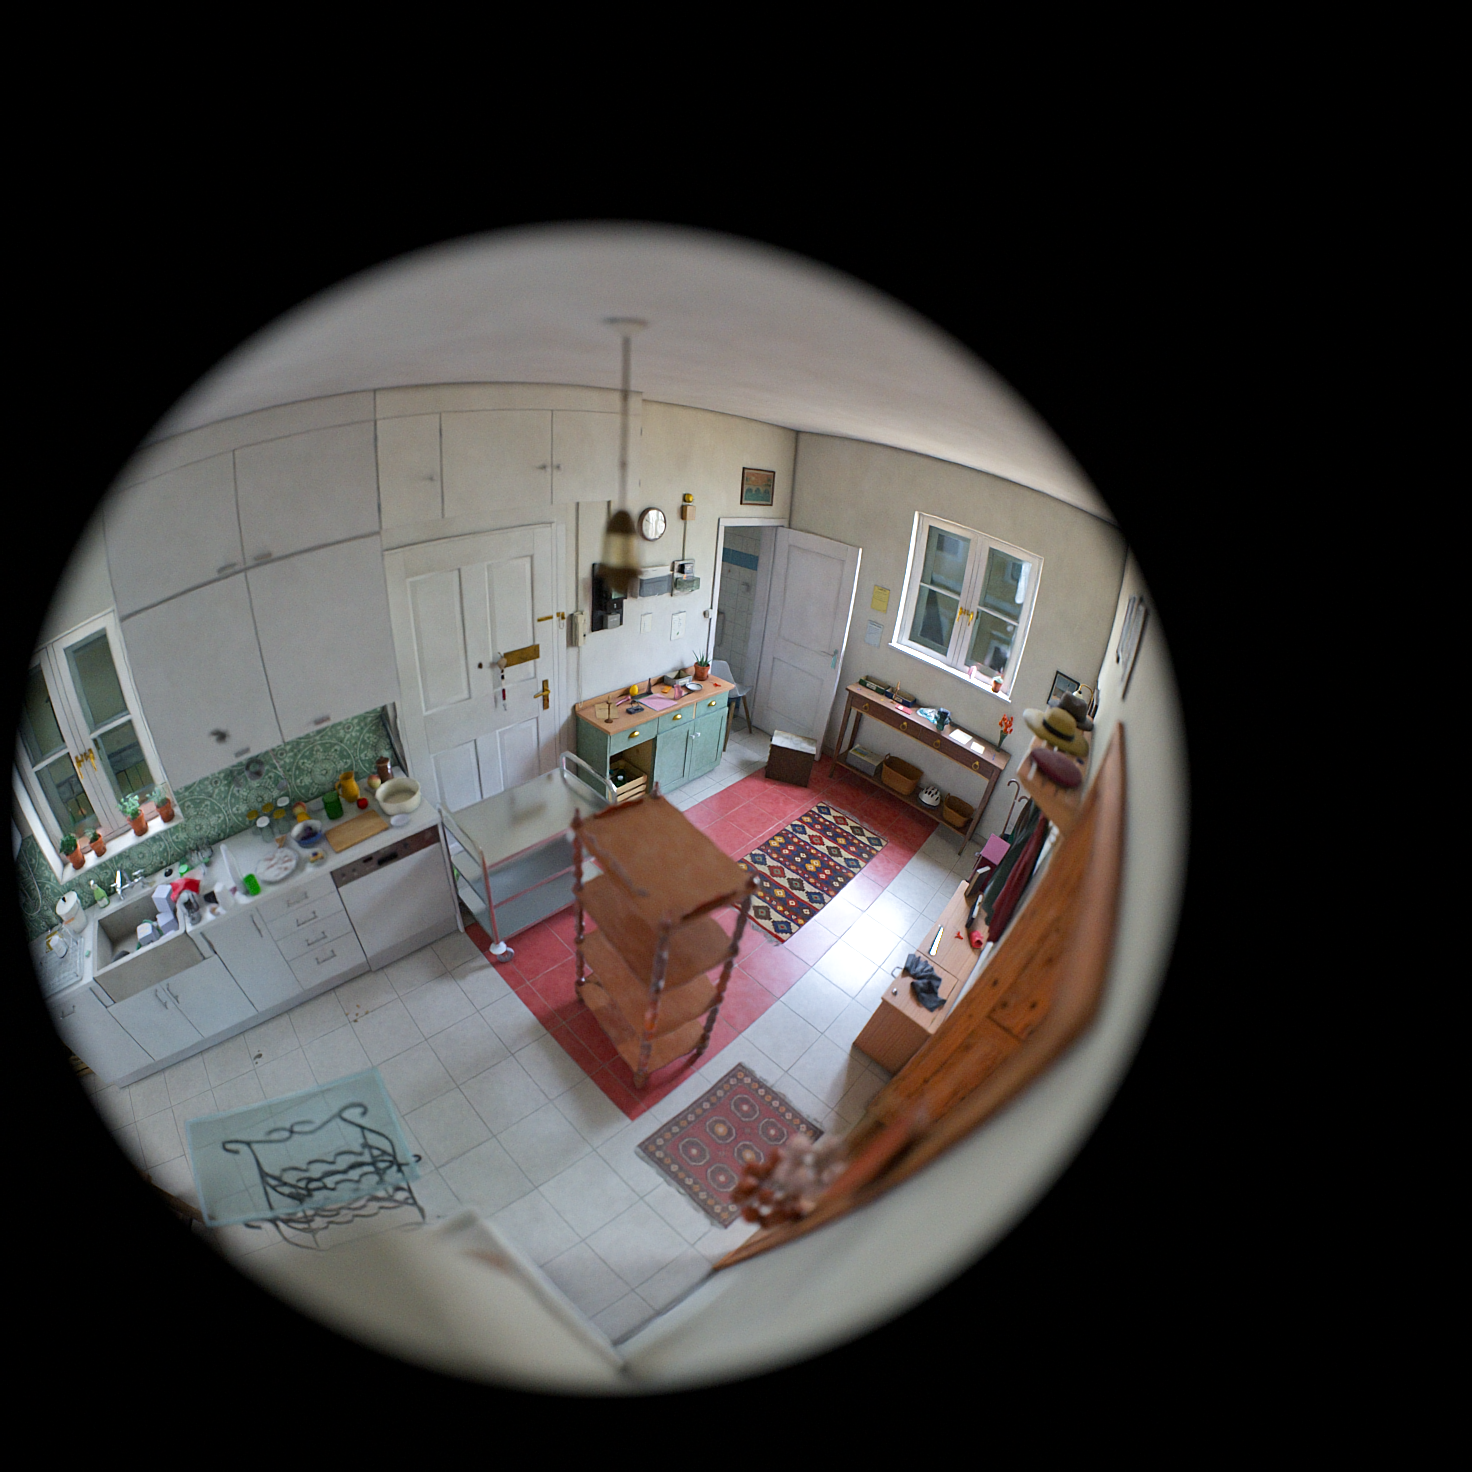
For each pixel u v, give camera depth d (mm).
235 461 1428
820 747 4767
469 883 2925
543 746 3692
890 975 2942
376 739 2882
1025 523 2587
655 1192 2003
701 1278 1640
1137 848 509
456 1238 928
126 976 1766
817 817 4184
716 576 3975
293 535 1778
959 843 3931
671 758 4146
